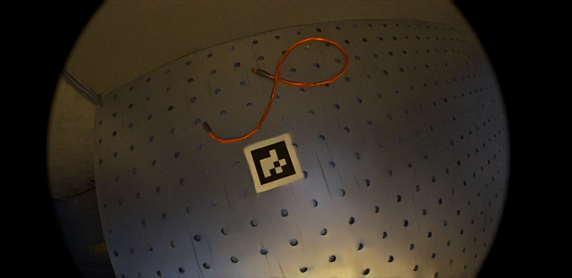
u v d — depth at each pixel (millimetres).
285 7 391
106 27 249
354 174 371
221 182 365
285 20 431
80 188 1003
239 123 392
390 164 376
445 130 397
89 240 1080
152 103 404
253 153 378
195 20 350
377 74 427
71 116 471
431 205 355
